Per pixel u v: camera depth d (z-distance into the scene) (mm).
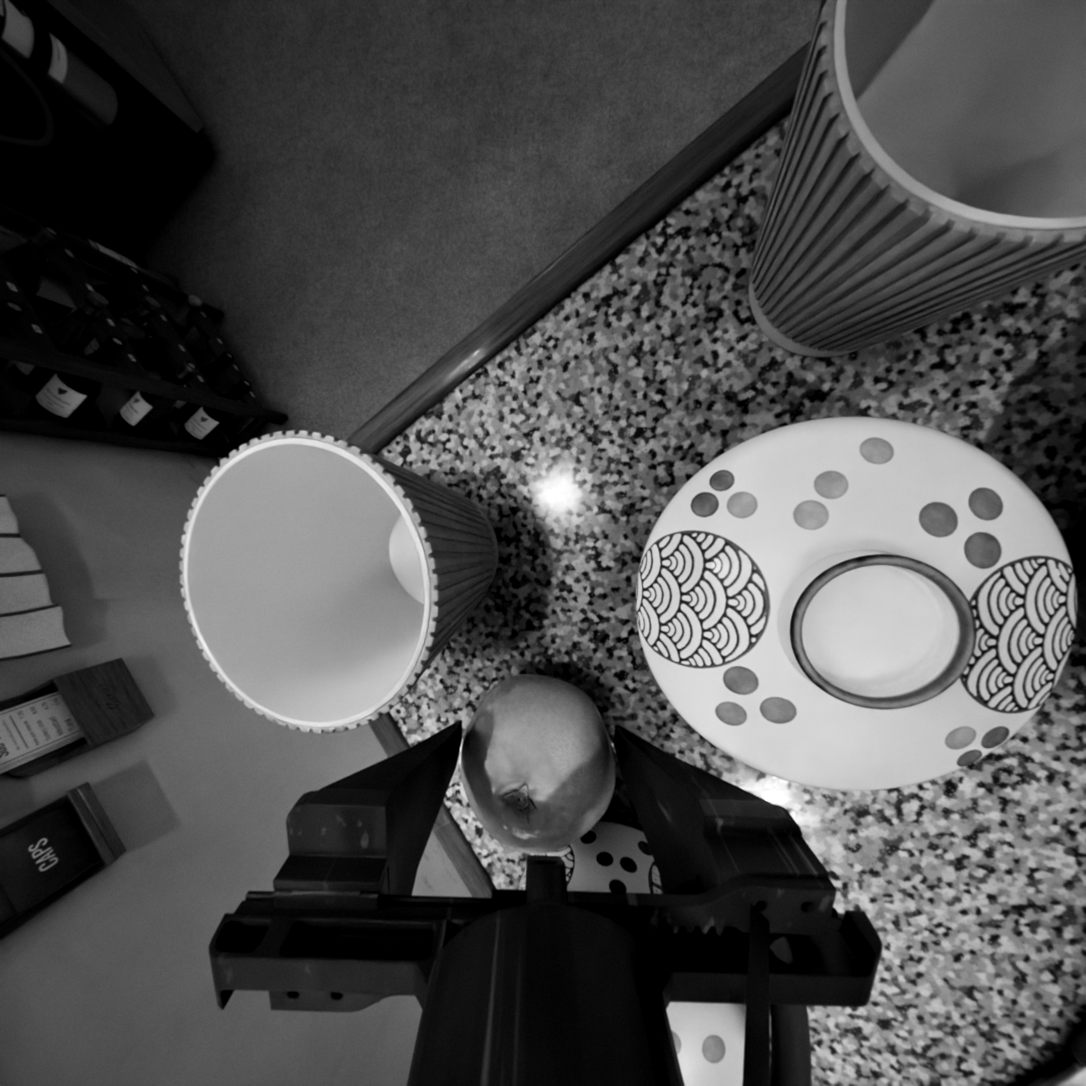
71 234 1240
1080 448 169
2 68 1052
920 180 162
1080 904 184
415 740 257
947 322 176
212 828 881
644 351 205
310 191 1380
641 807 158
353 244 1361
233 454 135
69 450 1062
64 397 1006
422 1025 83
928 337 178
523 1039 70
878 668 108
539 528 226
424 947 106
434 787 154
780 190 128
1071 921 185
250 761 1015
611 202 1165
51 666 810
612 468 214
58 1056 592
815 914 103
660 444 207
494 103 1215
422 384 230
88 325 1009
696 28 1078
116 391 1273
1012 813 187
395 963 98
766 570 116
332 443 126
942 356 177
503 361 222
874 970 98
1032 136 130
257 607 166
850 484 111
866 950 100
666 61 1101
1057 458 171
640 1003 80
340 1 1295
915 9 117
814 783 126
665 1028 81
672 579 128
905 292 113
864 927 103
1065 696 178
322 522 192
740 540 119
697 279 196
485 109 1222
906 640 106
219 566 153
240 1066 730
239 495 148
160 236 1540
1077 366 167
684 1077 138
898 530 107
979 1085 200
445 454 235
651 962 93
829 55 88
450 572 135
